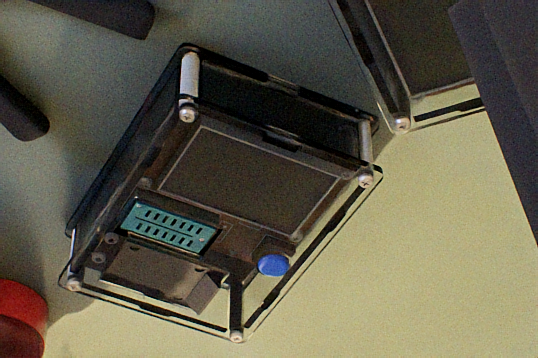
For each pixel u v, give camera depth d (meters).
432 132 0.509
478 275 0.567
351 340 0.597
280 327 0.590
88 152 0.515
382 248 0.554
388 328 0.591
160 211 0.496
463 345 0.600
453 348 0.601
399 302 0.579
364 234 0.548
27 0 0.464
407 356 0.605
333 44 0.478
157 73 0.488
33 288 0.571
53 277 0.566
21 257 0.557
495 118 0.066
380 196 0.533
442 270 0.564
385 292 0.574
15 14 0.468
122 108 0.499
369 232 0.548
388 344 0.599
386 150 0.515
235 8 0.467
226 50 0.480
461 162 0.520
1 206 0.536
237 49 0.480
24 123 0.491
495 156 0.518
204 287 0.525
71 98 0.496
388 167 0.522
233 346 0.600
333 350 0.602
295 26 0.473
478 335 0.595
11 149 0.514
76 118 0.503
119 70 0.487
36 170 0.522
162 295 0.533
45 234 0.548
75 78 0.489
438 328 0.591
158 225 0.502
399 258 0.559
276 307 0.581
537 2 0.068
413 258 0.559
